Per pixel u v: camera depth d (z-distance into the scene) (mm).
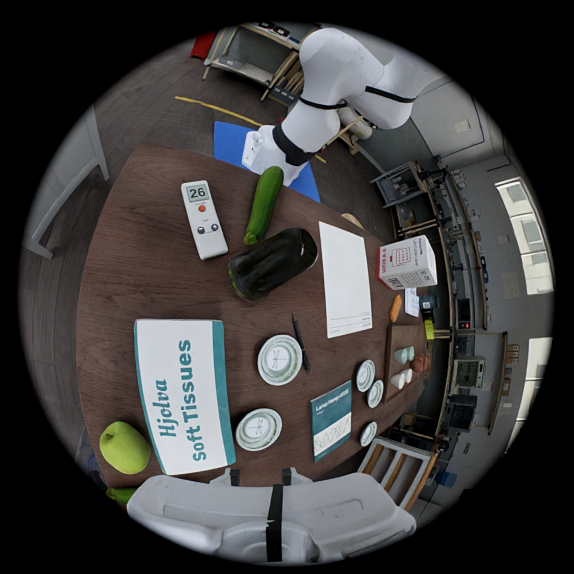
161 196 246
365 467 1292
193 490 79
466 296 2034
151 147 227
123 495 102
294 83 1353
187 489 78
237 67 912
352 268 505
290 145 317
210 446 186
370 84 151
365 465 1313
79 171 376
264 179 319
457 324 1824
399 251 528
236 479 120
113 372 181
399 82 127
